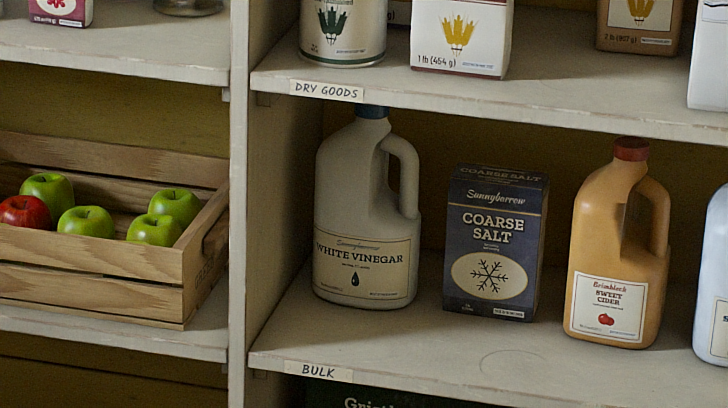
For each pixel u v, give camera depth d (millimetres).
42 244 2261
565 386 2179
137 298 2260
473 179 2267
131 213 2580
